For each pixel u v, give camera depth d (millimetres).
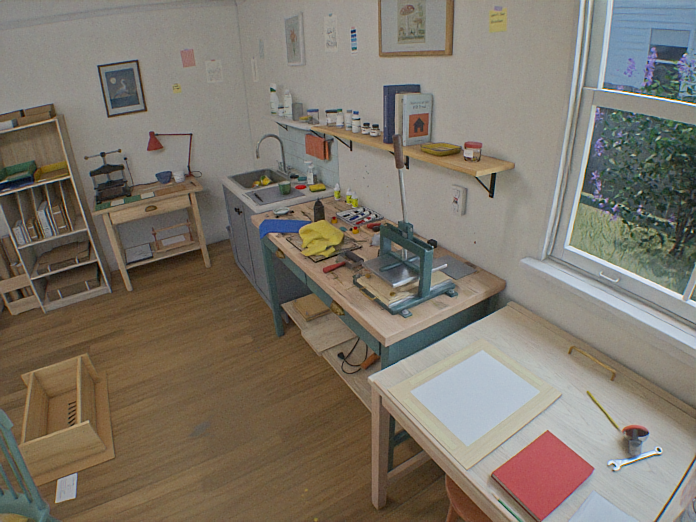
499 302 1563
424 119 1562
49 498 1477
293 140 2857
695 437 846
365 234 1907
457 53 1365
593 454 856
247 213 2536
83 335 2587
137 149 3175
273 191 2490
